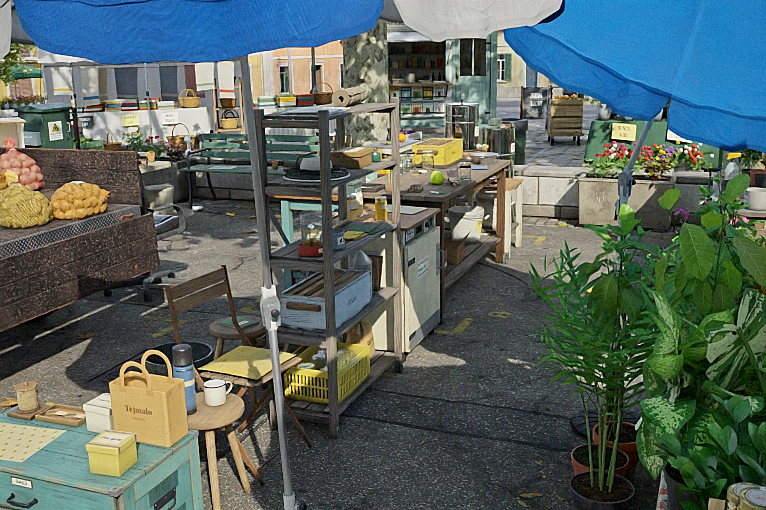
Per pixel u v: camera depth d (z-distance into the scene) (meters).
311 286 4.082
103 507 2.582
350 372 4.131
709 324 1.611
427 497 3.426
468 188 5.929
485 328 5.443
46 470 2.668
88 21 1.593
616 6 2.884
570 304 3.122
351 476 3.604
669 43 2.740
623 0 2.901
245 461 3.750
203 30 1.624
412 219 4.877
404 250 4.693
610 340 3.053
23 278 4.421
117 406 2.849
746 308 1.634
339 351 4.741
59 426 2.979
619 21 2.841
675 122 2.635
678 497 1.816
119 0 1.597
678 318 1.778
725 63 2.733
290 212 6.051
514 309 5.819
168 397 2.783
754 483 1.446
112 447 2.601
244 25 1.635
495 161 6.817
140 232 5.298
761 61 2.773
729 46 2.777
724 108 2.632
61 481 2.606
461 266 6.111
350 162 4.154
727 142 2.680
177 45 1.614
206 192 10.295
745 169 5.712
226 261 7.259
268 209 3.818
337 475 3.614
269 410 4.272
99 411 2.891
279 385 2.760
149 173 10.030
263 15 1.624
